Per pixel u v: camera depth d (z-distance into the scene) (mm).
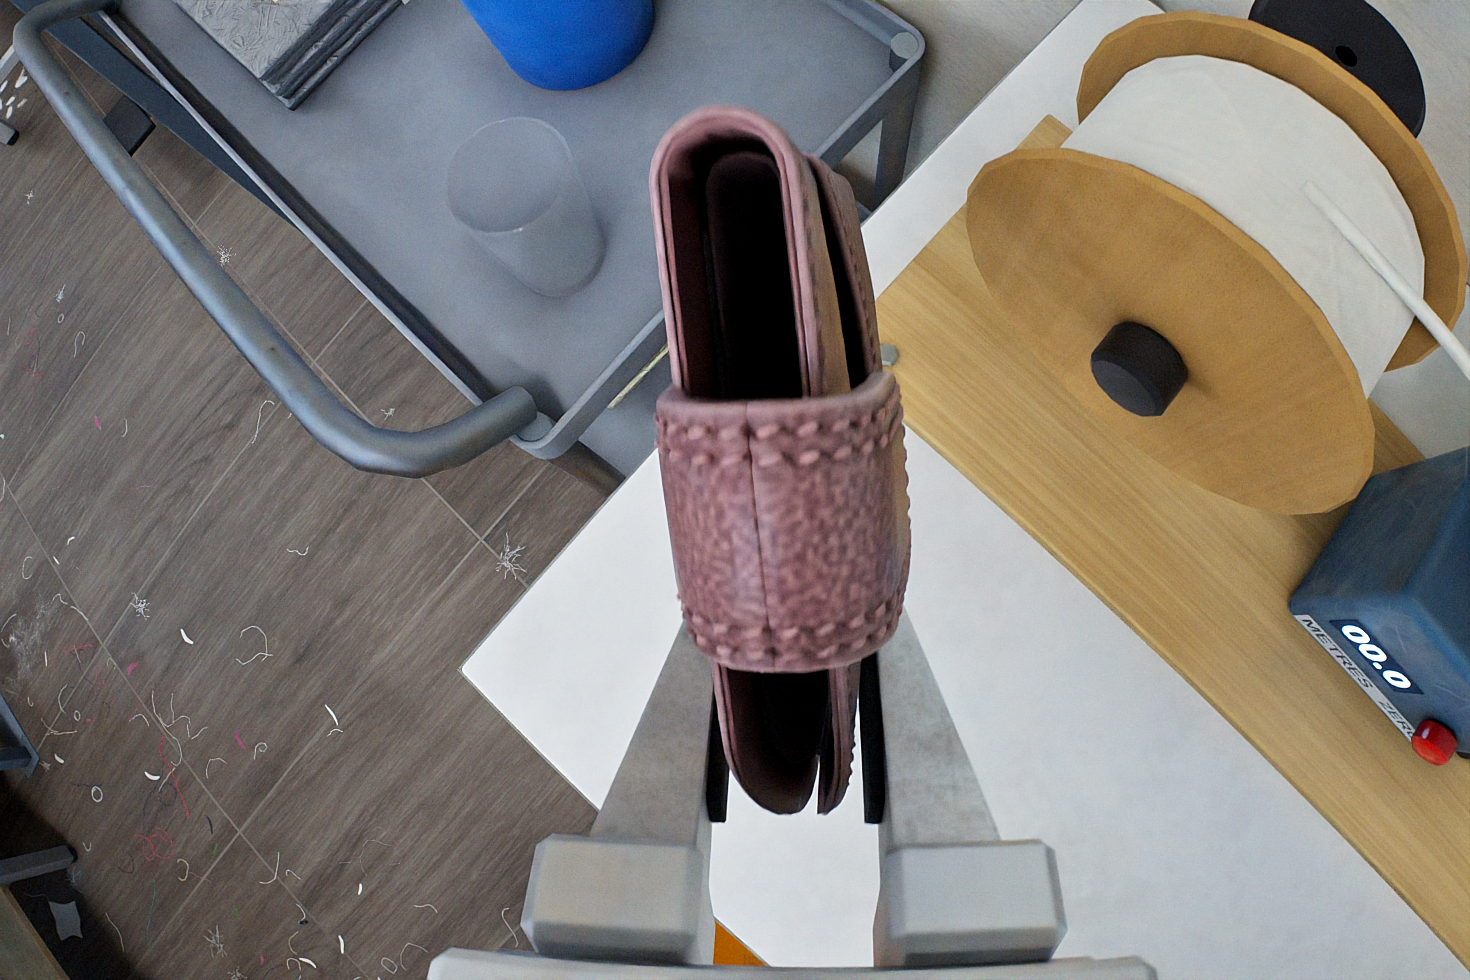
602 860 85
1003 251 275
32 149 1535
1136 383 242
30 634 1375
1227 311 205
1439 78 300
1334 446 210
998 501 364
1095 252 234
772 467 73
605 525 387
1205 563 351
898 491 89
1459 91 296
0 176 1538
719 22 570
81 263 1470
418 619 1312
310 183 581
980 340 371
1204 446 272
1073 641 364
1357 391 186
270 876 1278
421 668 1302
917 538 375
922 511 376
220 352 1405
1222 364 226
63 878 1308
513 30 490
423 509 1334
